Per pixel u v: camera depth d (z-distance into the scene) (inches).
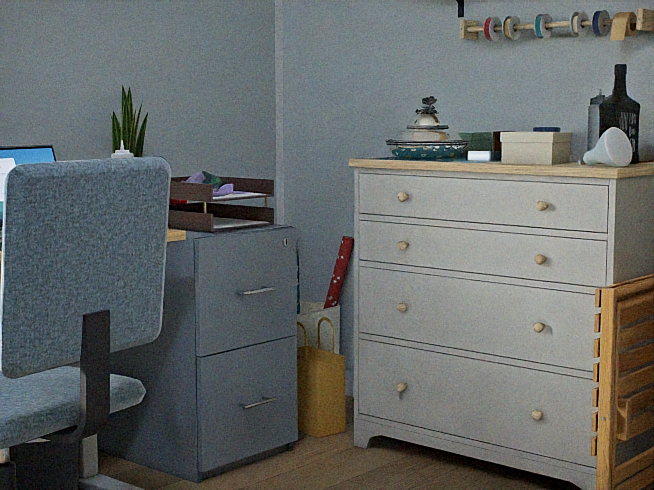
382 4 149.24
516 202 117.37
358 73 153.11
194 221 124.76
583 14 127.53
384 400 131.99
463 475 124.90
